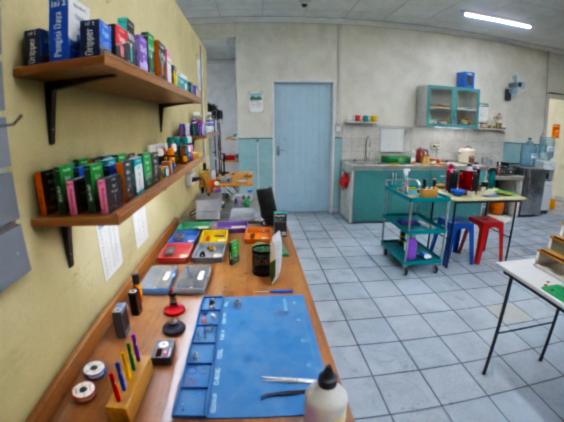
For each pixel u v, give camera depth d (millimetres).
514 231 4189
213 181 2420
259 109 4800
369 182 4569
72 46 545
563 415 1310
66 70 537
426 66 4736
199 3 3780
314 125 5009
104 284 931
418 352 1968
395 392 1654
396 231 4340
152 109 1451
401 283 2903
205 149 3033
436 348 1988
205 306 1027
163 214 1631
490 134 5057
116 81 737
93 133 880
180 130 1843
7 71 502
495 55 4714
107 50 578
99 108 913
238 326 922
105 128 960
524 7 3209
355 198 4611
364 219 4700
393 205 4668
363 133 4963
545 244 3647
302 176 5207
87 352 757
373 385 1721
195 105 2610
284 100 4889
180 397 655
